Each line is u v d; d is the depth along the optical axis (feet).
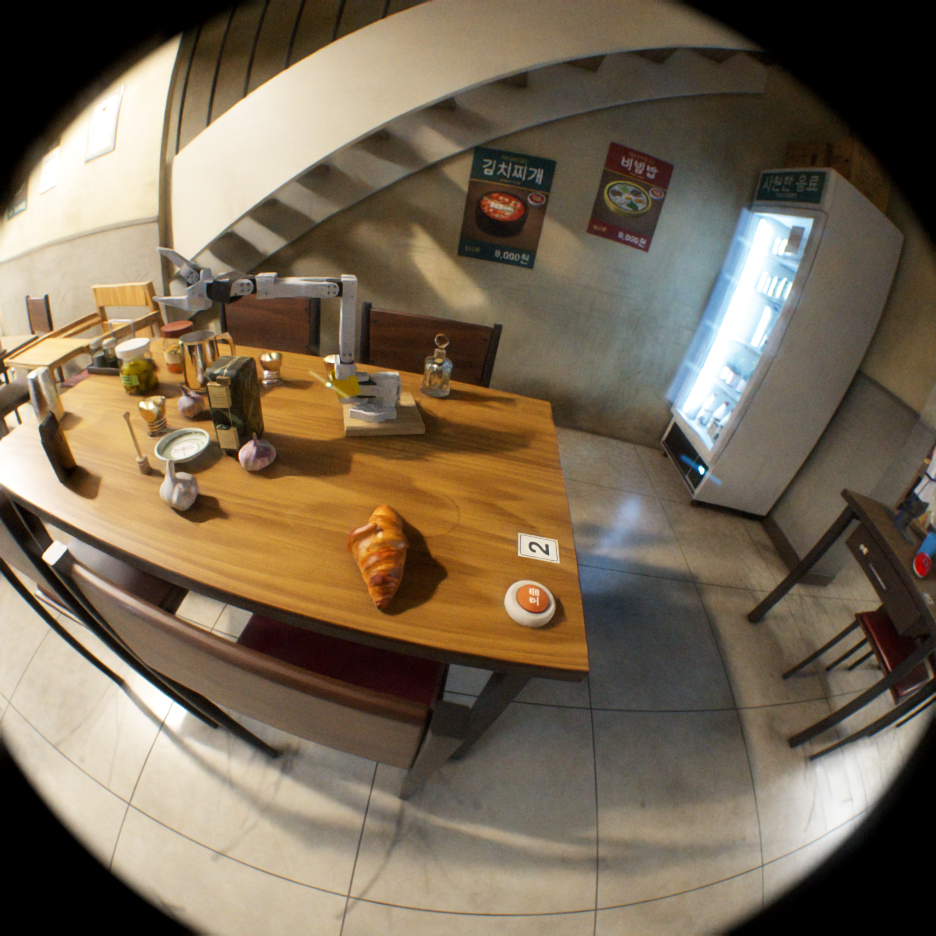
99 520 1.294
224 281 1.489
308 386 2.571
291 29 3.325
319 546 1.482
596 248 5.714
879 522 2.647
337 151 3.044
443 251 6.073
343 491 1.769
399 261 6.247
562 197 5.268
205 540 1.376
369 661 1.934
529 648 1.276
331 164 5.083
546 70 3.814
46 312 3.192
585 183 5.061
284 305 3.129
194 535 1.381
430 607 1.352
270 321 3.248
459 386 2.965
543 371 7.258
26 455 1.442
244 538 1.431
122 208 3.097
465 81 2.474
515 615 1.348
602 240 5.612
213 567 1.287
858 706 2.146
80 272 3.603
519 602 1.371
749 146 3.935
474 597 1.420
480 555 1.599
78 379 3.181
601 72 3.680
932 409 2.816
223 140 2.820
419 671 1.941
